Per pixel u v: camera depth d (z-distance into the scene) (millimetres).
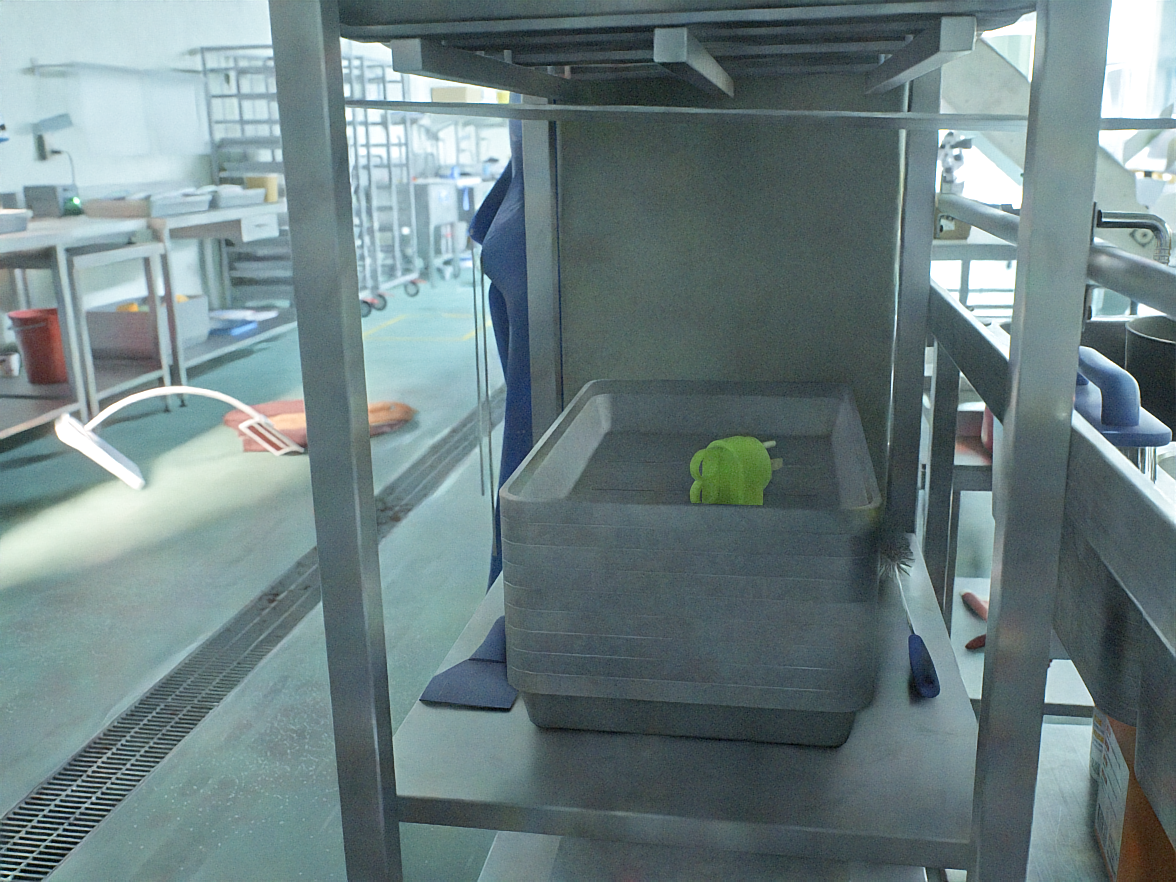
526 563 1063
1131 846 1341
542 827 1008
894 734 1109
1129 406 856
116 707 2355
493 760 1079
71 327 4274
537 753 1089
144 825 1939
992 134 5588
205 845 1879
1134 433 843
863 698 1051
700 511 1018
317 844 1875
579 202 1673
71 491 3875
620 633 1064
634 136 1633
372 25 907
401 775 1057
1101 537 719
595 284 1701
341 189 859
